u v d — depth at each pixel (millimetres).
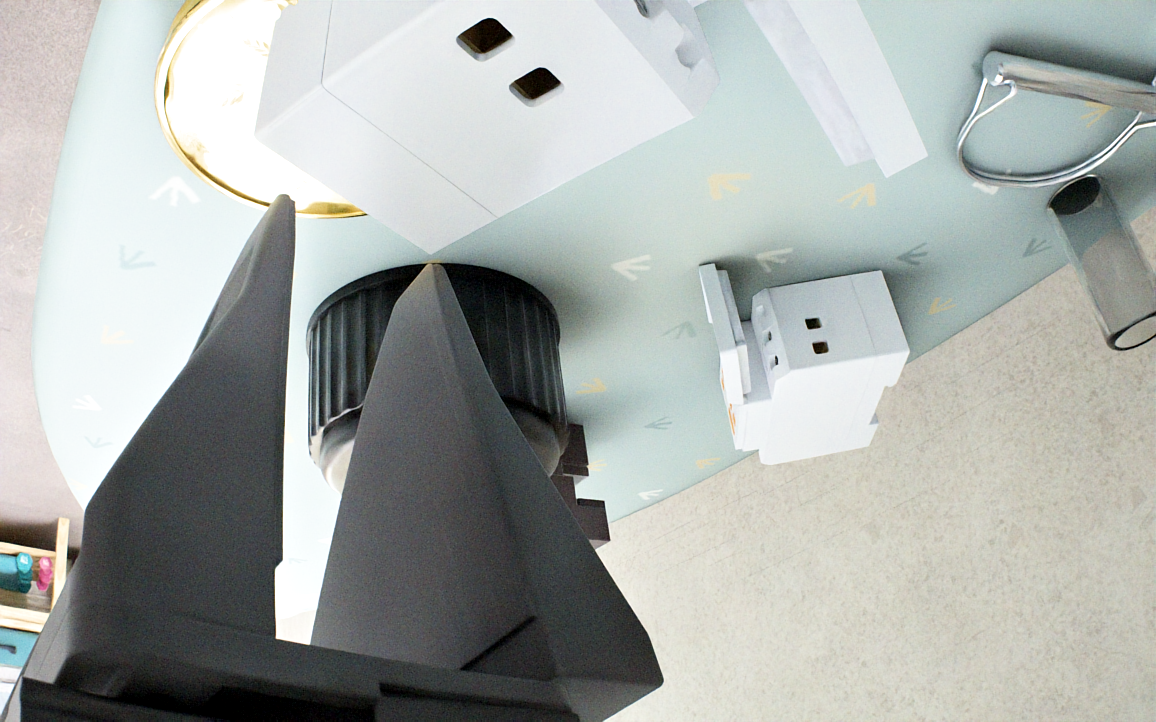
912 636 379
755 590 469
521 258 273
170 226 232
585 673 104
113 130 195
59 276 242
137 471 78
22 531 2667
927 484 392
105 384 302
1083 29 201
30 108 1122
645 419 390
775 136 236
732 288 304
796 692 429
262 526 85
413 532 129
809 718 417
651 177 246
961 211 276
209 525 80
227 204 229
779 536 463
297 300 275
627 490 467
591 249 274
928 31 202
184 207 227
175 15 169
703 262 288
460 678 90
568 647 105
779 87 218
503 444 126
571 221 260
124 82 182
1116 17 196
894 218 277
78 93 187
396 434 140
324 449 264
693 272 292
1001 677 335
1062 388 340
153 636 67
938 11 196
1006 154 250
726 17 195
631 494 473
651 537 550
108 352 284
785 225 274
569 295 295
